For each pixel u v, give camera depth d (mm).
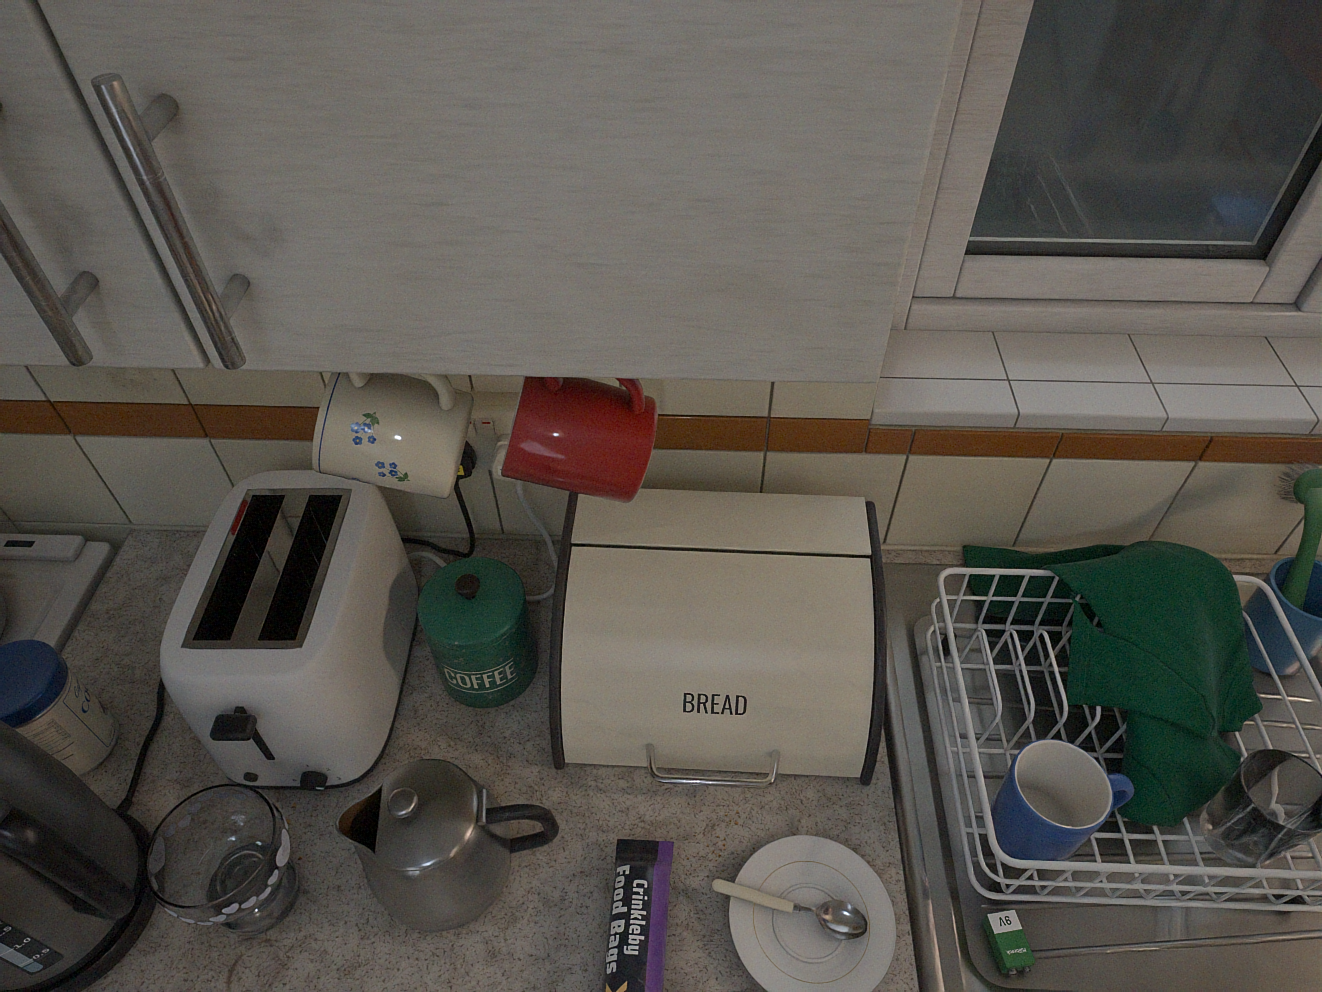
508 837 808
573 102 410
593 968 780
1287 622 877
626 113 412
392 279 484
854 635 839
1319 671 970
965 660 987
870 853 844
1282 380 965
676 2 377
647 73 399
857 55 390
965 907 815
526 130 420
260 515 910
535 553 1085
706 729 855
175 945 795
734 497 923
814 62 392
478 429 929
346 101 413
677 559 875
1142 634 862
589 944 793
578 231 458
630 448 608
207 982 775
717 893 821
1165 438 942
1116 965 783
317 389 938
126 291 497
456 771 774
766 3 376
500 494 1047
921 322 1021
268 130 425
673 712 850
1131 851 822
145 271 487
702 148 423
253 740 805
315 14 386
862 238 455
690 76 399
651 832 859
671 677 843
